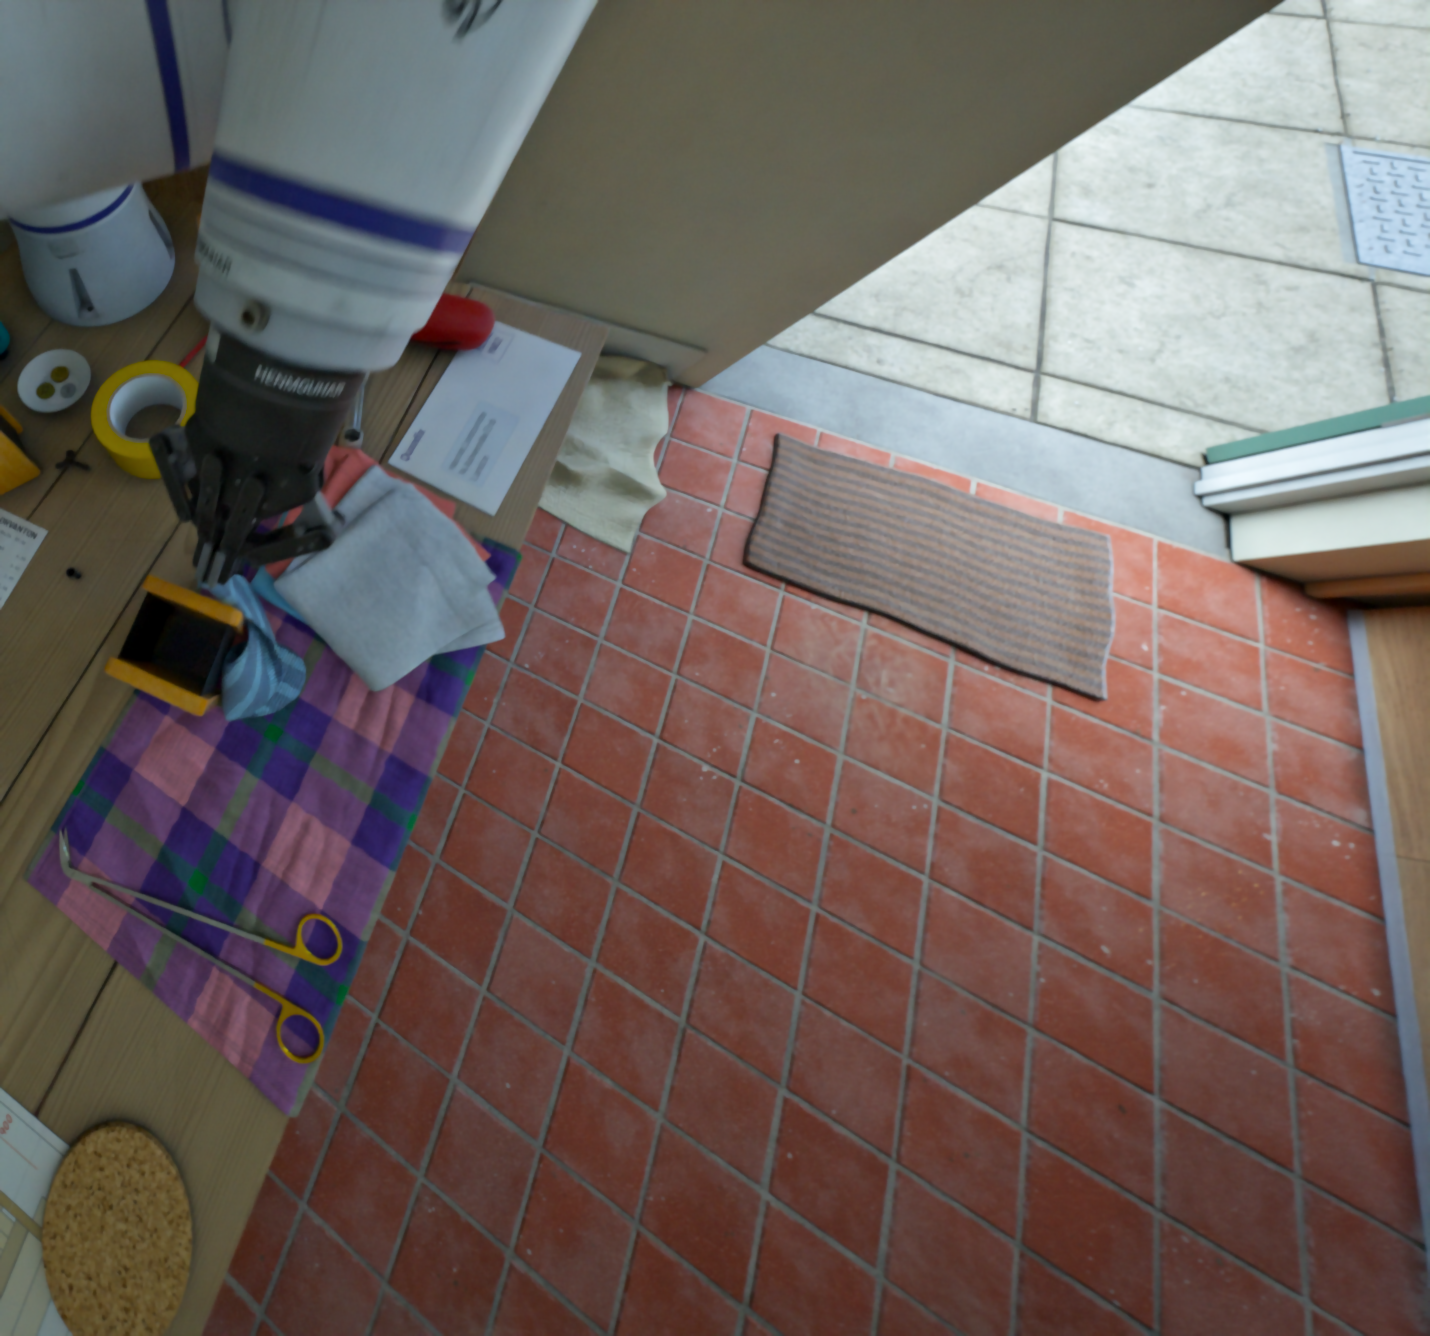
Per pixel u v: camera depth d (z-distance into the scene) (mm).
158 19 174
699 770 931
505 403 455
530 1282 727
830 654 975
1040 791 862
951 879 832
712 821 901
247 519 244
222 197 146
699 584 1055
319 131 119
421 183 123
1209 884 793
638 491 1113
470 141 119
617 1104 783
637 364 1211
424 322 167
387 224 129
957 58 643
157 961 332
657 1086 786
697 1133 762
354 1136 806
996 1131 725
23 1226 293
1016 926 804
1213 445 1030
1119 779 853
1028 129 661
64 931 346
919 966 801
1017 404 1111
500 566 399
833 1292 690
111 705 400
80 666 415
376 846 339
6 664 424
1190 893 792
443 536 389
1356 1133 685
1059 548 988
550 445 436
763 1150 747
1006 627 950
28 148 198
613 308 1157
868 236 829
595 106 869
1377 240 1149
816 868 859
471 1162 779
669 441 1180
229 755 374
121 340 545
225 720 384
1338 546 857
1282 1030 728
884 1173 724
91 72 181
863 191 788
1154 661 910
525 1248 740
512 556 401
